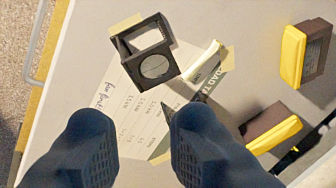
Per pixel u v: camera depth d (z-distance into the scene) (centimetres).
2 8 106.0
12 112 138.4
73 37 28.8
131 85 34.5
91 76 32.4
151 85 27.8
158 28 30.3
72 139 11.1
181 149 11.5
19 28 112.3
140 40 30.7
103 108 36.0
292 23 33.9
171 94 37.0
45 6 34.5
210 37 32.6
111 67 32.2
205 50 33.6
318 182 44.4
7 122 141.7
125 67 25.7
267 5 31.5
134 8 28.3
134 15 28.7
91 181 9.8
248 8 31.2
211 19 31.0
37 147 38.0
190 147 10.3
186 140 10.7
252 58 36.1
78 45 29.5
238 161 9.4
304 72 35.7
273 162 55.0
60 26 96.1
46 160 9.8
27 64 38.9
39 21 35.4
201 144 10.2
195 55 33.7
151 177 48.9
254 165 9.2
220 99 39.8
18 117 141.2
